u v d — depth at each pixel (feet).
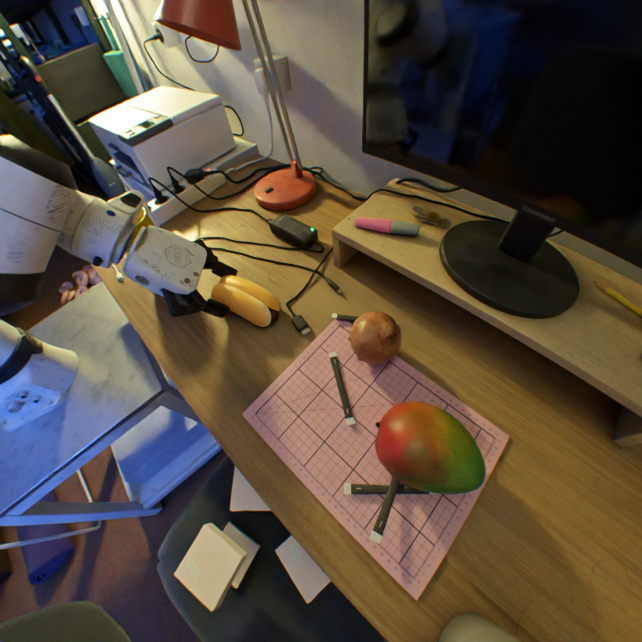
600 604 0.712
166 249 1.272
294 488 1.042
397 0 0.708
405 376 1.233
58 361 1.818
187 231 2.038
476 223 1.300
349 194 2.059
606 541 0.805
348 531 0.937
